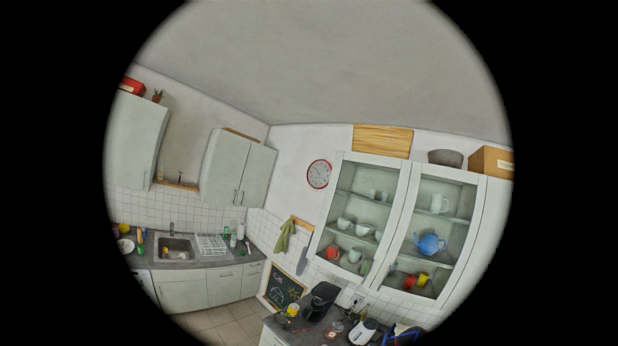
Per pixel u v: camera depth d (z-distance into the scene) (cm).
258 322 100.7
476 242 29.1
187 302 67.9
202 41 46.1
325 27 38.3
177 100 97.1
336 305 86.6
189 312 69.2
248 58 64.5
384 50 40.5
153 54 44.6
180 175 109.9
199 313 75.9
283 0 27.3
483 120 38.6
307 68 68.0
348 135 124.7
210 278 94.0
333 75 68.8
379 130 79.6
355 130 88.7
